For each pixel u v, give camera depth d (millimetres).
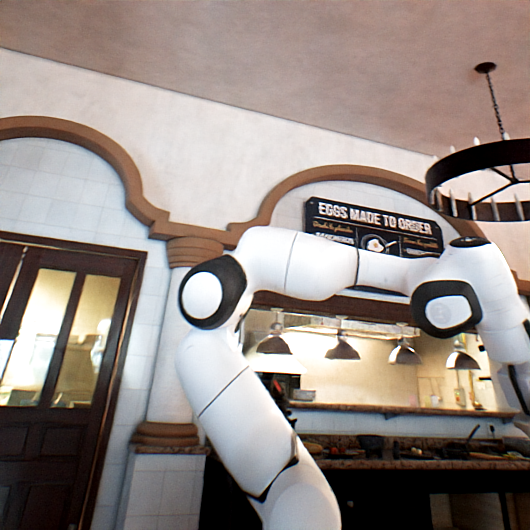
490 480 3386
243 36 3861
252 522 2738
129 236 3862
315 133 5082
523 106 4559
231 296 773
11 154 3829
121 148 3996
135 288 3666
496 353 736
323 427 3696
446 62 4022
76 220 3765
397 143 5367
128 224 3908
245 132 4730
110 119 4227
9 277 3404
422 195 5163
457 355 4546
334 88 4457
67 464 3008
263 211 4219
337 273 828
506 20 3540
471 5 3424
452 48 3857
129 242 3838
